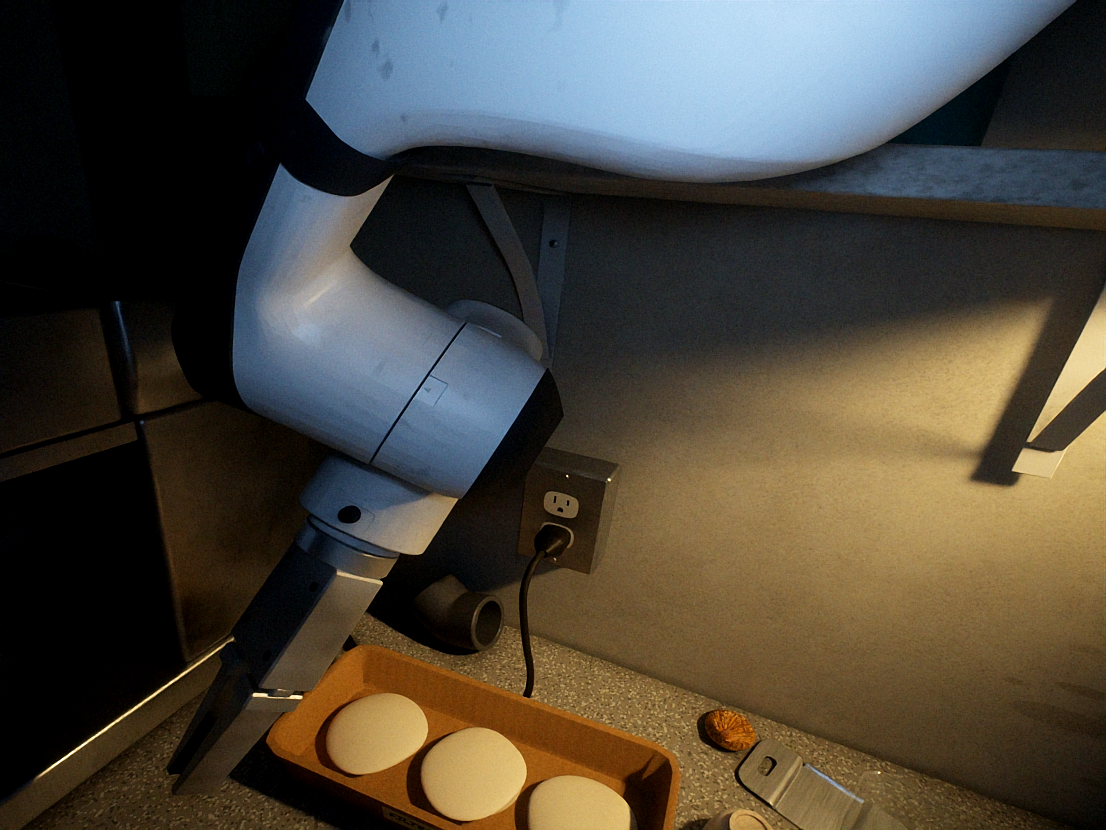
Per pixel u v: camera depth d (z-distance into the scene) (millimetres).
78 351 370
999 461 423
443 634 604
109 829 423
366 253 577
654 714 564
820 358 447
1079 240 365
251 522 544
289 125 158
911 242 399
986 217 313
